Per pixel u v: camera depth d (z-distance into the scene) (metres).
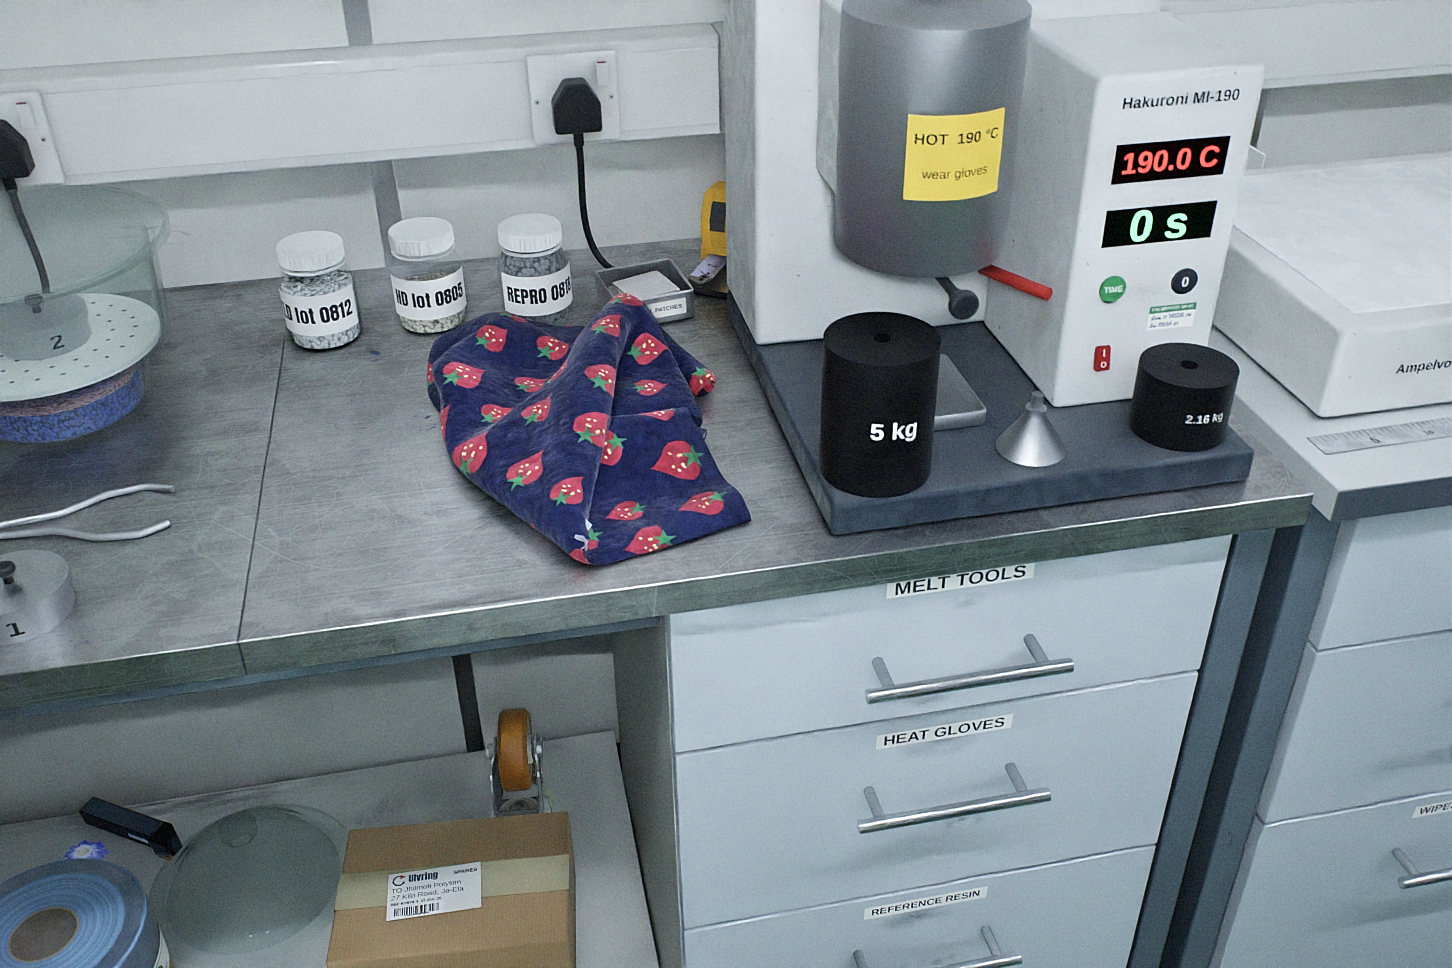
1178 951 1.385
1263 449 1.068
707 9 1.315
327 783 1.709
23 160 1.177
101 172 1.231
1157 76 0.926
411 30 1.268
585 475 0.976
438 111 1.264
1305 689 1.175
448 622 0.910
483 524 0.993
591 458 0.991
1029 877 1.238
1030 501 0.993
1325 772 1.245
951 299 0.920
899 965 1.270
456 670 1.700
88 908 1.303
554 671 1.737
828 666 1.037
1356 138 1.552
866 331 0.946
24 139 1.186
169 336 1.259
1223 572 1.089
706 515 0.981
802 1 1.005
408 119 1.262
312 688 1.670
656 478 1.016
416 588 0.929
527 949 1.374
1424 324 1.065
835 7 0.971
